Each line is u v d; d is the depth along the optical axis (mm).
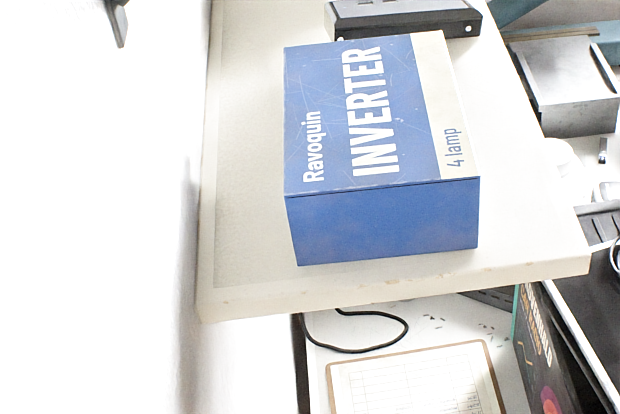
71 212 288
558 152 1324
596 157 1364
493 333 1136
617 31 1511
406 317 1175
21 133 248
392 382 1094
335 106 512
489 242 497
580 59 1449
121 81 382
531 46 1493
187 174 527
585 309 823
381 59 543
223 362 569
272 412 819
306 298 489
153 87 453
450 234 485
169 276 435
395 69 533
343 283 488
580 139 1401
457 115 492
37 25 272
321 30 687
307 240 485
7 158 234
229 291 494
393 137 484
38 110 265
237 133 601
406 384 1089
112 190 345
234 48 683
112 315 321
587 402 781
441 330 1151
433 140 478
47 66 279
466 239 488
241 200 549
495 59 631
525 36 1517
